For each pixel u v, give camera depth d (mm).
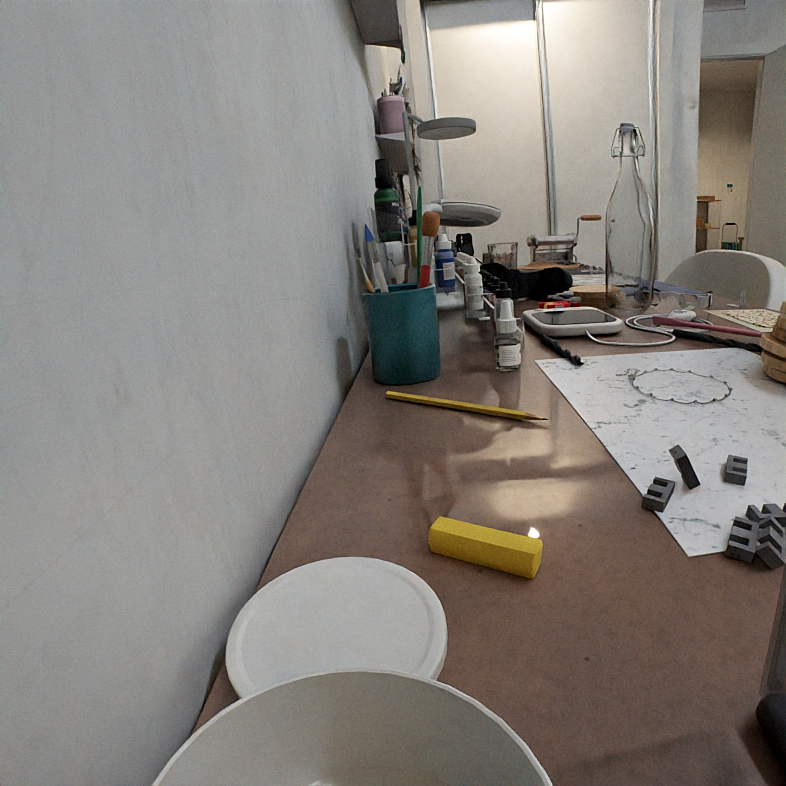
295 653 159
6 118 92
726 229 5422
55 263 110
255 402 258
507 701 137
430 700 100
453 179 2444
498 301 575
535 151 2343
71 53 111
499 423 358
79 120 116
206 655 172
